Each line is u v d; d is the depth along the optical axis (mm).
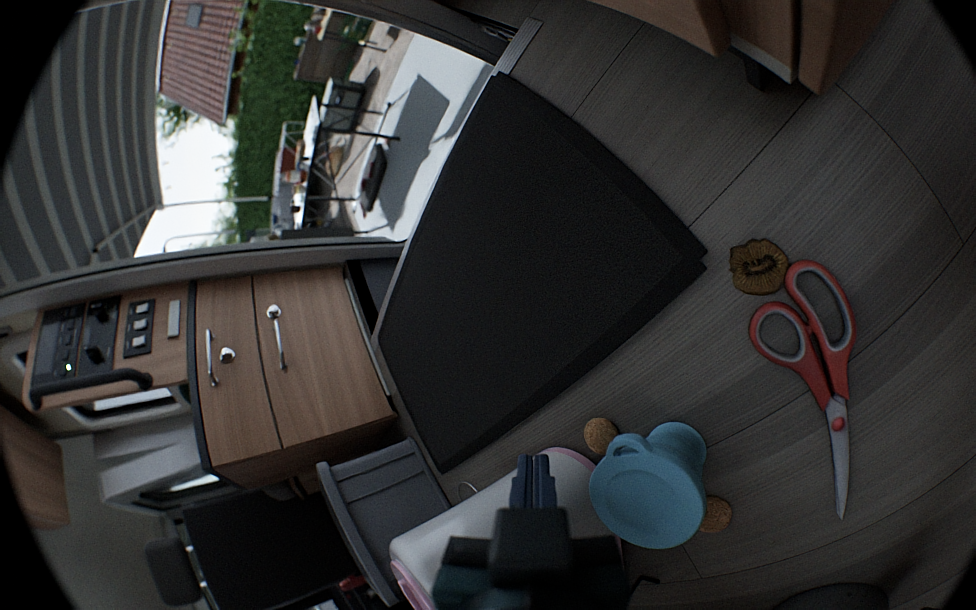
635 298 235
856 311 116
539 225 293
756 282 167
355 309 739
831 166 113
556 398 315
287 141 4231
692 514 143
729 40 89
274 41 2611
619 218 233
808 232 136
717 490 197
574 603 74
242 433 414
